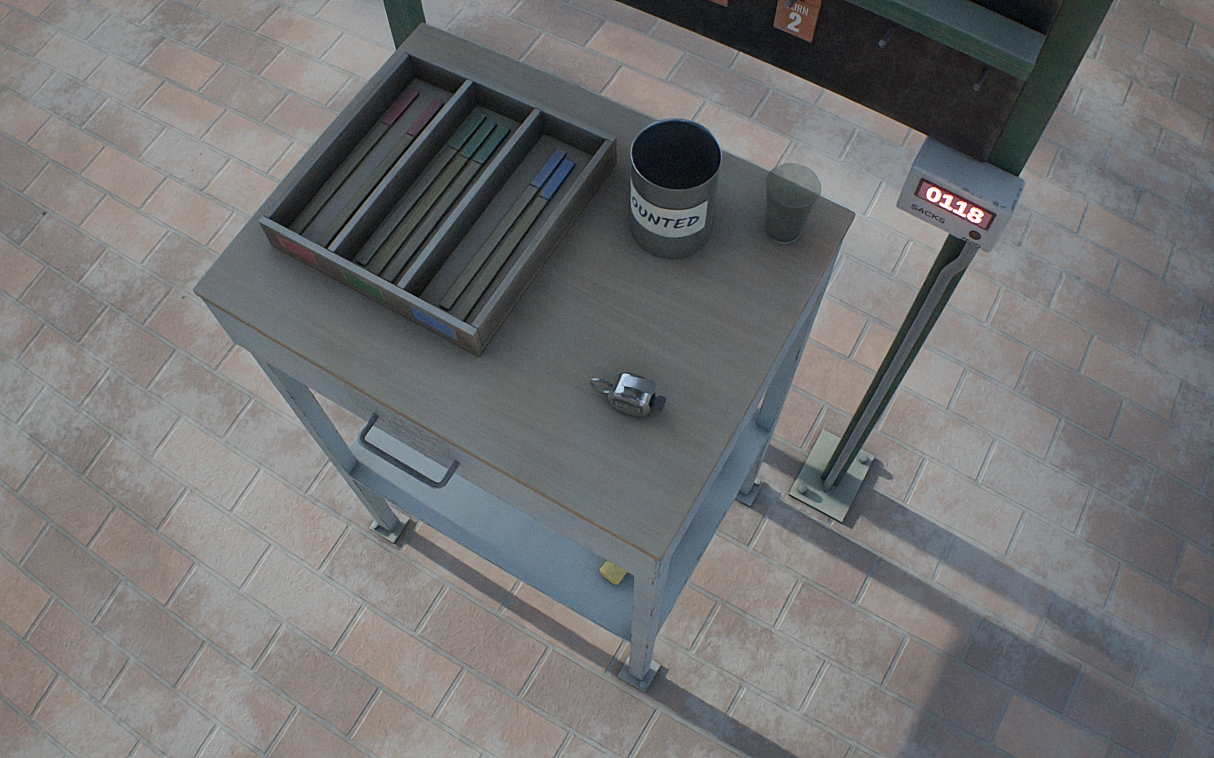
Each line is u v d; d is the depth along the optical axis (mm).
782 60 1059
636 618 1338
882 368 1509
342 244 1052
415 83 1189
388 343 1054
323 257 1045
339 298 1077
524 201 1107
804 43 1019
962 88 950
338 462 1588
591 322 1059
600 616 1544
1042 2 810
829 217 1108
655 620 1356
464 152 1136
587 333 1054
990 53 824
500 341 1052
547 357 1044
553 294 1074
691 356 1042
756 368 1035
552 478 991
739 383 1028
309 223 1107
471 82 1132
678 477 989
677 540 1066
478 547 1591
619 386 982
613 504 980
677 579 1565
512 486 1037
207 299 1083
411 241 1089
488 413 1020
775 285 1074
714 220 1108
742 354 1041
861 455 1986
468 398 1027
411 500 1624
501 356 1045
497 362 1043
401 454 1657
